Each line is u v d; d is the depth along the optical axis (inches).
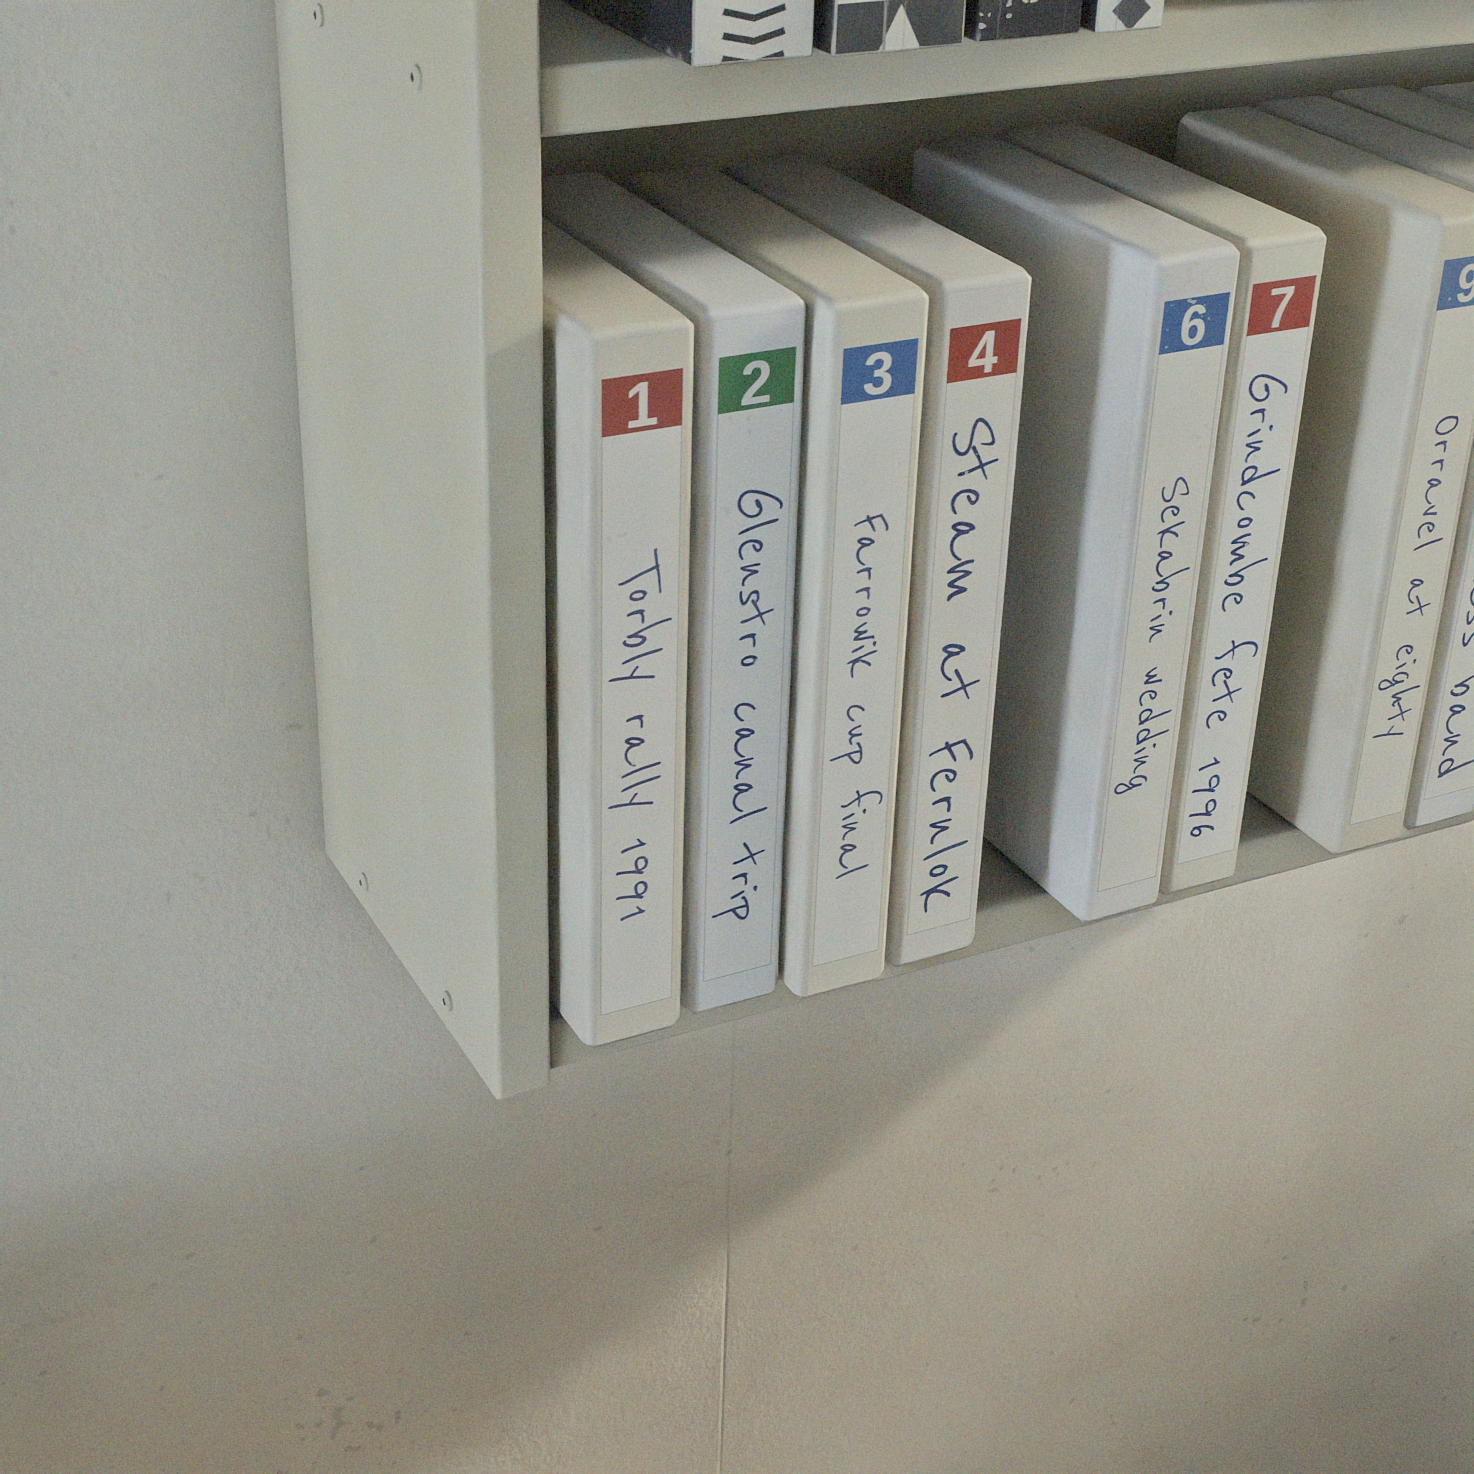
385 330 24.80
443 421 23.77
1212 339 25.44
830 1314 39.16
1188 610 26.98
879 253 24.73
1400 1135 44.03
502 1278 35.57
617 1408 37.87
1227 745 28.36
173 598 28.49
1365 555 28.29
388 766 27.71
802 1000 28.06
